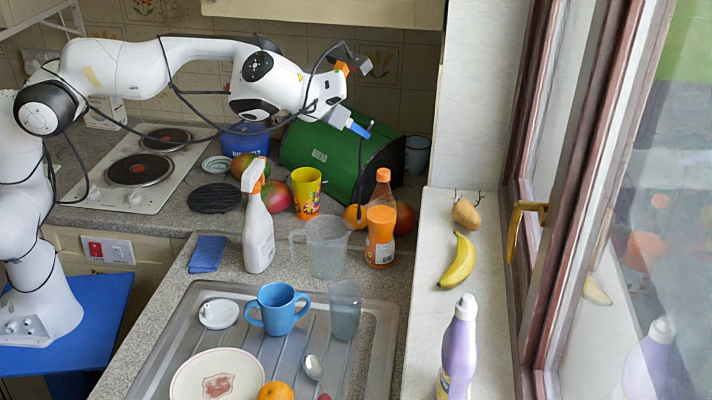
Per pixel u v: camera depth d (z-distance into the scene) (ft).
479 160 4.612
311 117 4.014
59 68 3.757
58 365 4.604
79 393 5.287
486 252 4.098
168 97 6.758
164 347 4.043
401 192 5.726
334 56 4.205
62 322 4.829
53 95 3.634
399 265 4.822
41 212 4.437
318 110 3.993
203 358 3.936
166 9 6.194
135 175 5.800
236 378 3.835
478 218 4.151
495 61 4.173
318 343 4.129
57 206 5.416
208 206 5.375
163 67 3.838
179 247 5.360
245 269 4.743
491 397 3.096
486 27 4.055
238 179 5.688
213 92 3.933
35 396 6.791
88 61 3.680
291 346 4.101
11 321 4.714
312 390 3.799
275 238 5.081
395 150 5.512
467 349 2.709
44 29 6.522
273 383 3.578
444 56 4.206
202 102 6.729
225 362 3.933
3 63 6.831
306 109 3.920
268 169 5.701
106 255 5.506
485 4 3.974
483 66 4.205
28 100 3.594
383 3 4.813
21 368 4.572
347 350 4.069
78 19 6.385
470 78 4.266
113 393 3.733
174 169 5.958
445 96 4.368
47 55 6.572
